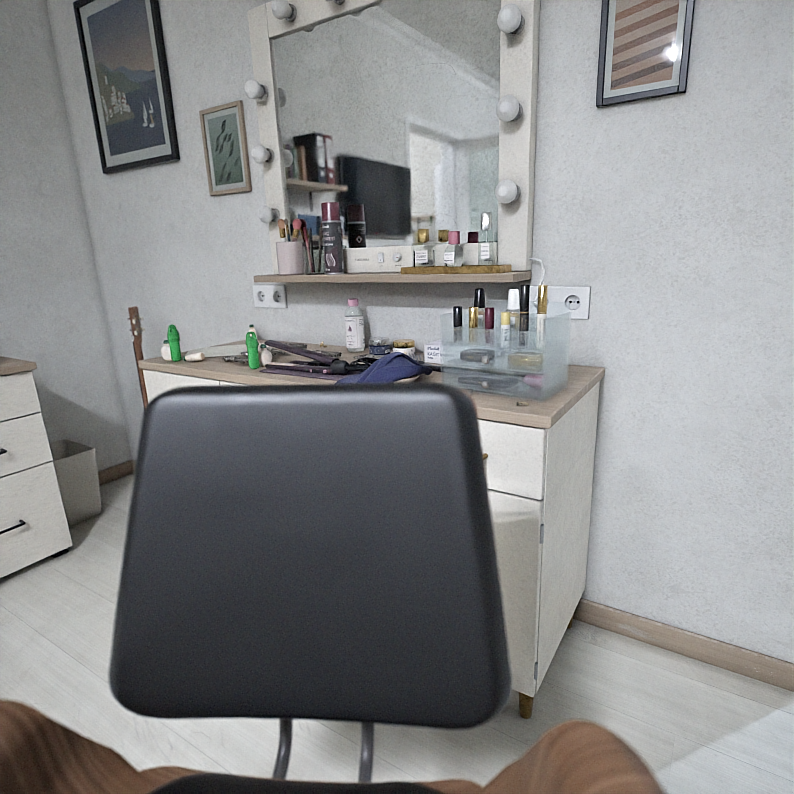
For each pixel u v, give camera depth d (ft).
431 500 1.927
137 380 8.195
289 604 1.990
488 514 1.950
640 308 4.085
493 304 4.726
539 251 4.390
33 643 4.972
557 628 4.105
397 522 1.949
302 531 1.995
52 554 6.403
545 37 3.970
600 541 4.742
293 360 5.069
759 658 4.223
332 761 3.710
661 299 3.991
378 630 1.949
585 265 4.223
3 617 5.355
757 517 4.010
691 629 4.497
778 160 3.423
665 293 3.966
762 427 3.845
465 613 1.886
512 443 3.309
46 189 7.336
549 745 1.627
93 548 6.588
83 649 4.872
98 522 7.243
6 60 6.780
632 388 4.265
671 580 4.485
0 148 6.836
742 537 4.102
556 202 4.222
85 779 1.894
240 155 5.867
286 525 2.000
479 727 3.933
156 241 7.084
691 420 4.089
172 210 6.751
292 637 1.986
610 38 3.730
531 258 4.368
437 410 1.936
